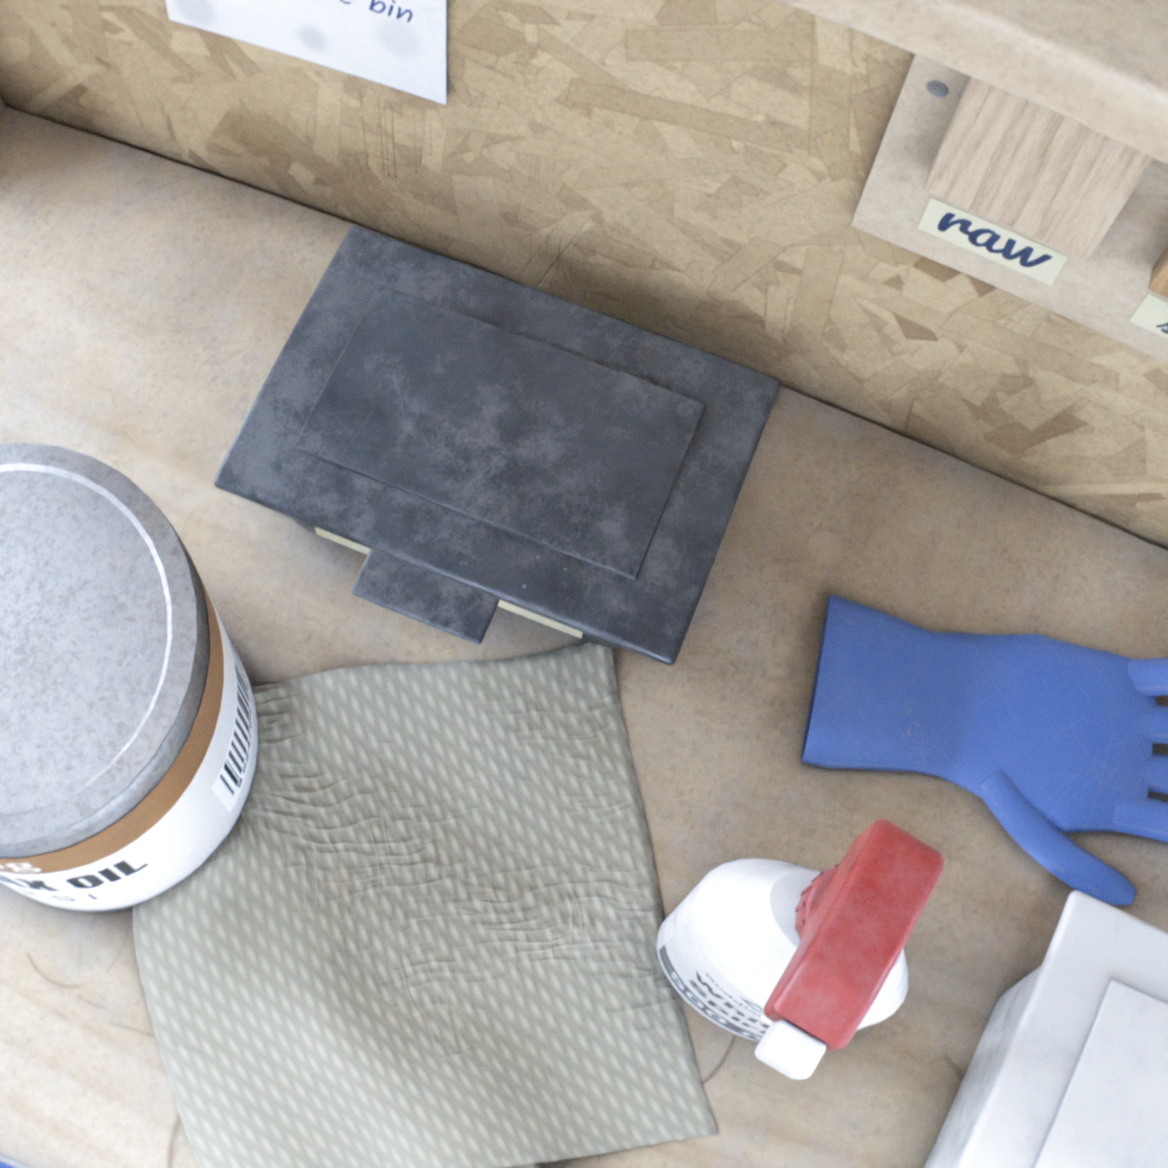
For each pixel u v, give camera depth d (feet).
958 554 2.359
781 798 2.192
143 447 2.306
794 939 1.549
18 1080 1.935
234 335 2.390
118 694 1.649
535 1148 1.936
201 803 1.870
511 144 2.137
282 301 2.420
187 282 2.420
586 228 2.264
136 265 2.425
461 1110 1.933
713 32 1.763
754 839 2.167
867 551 2.347
